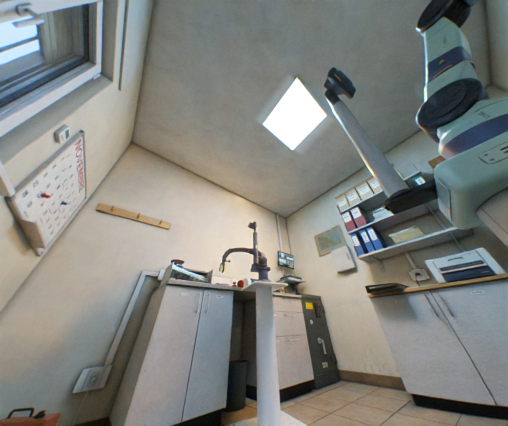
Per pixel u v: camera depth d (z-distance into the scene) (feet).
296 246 11.227
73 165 3.890
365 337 6.781
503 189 1.019
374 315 6.779
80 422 3.774
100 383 4.061
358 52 5.557
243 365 5.186
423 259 6.227
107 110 4.442
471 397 3.850
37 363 3.777
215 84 6.036
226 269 7.631
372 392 5.510
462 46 1.526
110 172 6.486
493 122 1.155
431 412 4.086
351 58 5.661
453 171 1.098
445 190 1.183
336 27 5.099
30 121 2.773
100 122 4.344
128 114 5.977
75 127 3.476
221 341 4.550
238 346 6.465
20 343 3.762
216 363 4.262
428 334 4.624
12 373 3.550
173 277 5.293
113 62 3.908
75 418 3.759
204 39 5.176
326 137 7.798
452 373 4.146
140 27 4.297
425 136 7.553
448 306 4.518
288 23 4.988
